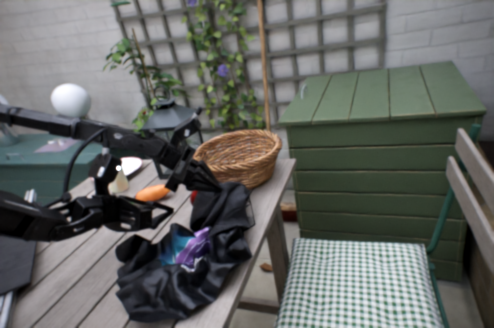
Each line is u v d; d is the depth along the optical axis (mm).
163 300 614
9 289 702
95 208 583
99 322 619
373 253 979
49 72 2469
